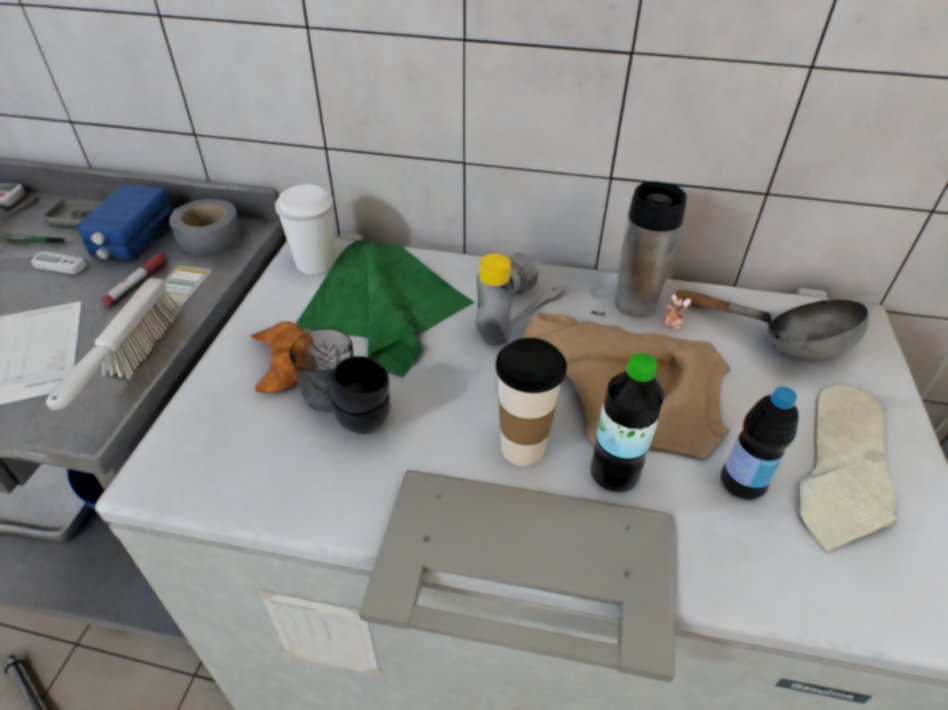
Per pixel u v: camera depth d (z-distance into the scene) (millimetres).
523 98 1034
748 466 774
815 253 1117
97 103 1189
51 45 1129
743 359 1000
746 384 961
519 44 982
